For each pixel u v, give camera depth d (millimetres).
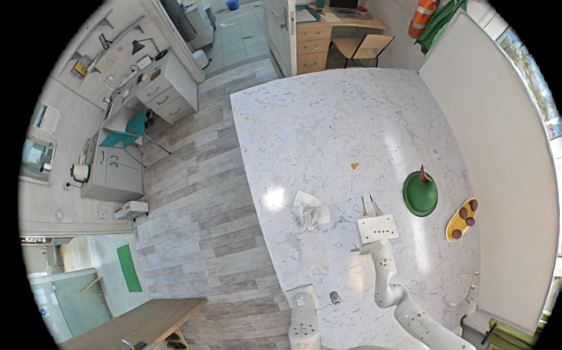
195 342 1416
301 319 466
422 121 764
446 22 326
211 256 1504
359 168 745
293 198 739
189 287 1478
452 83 571
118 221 1318
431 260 702
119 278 1482
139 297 1462
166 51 898
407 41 854
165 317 991
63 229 477
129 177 1313
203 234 1522
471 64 354
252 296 1469
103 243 1526
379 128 761
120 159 1175
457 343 157
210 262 1499
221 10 1869
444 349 168
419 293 689
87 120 771
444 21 331
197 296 1470
